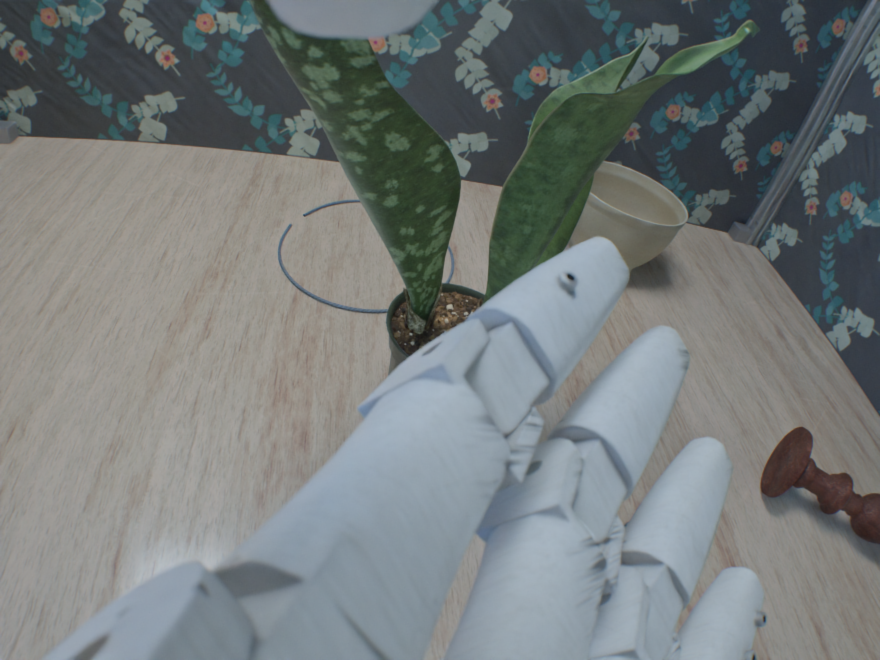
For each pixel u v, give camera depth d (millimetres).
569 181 301
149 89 642
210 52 621
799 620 365
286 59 174
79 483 334
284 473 385
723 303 709
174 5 570
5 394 365
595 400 72
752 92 709
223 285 517
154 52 608
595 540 60
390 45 644
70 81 612
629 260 642
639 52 311
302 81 184
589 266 72
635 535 71
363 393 458
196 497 353
